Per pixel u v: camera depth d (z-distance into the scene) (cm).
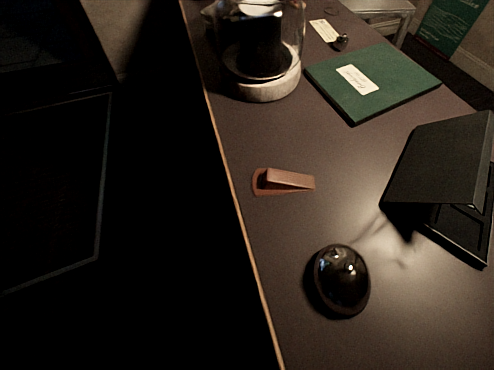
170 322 99.5
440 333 35.0
